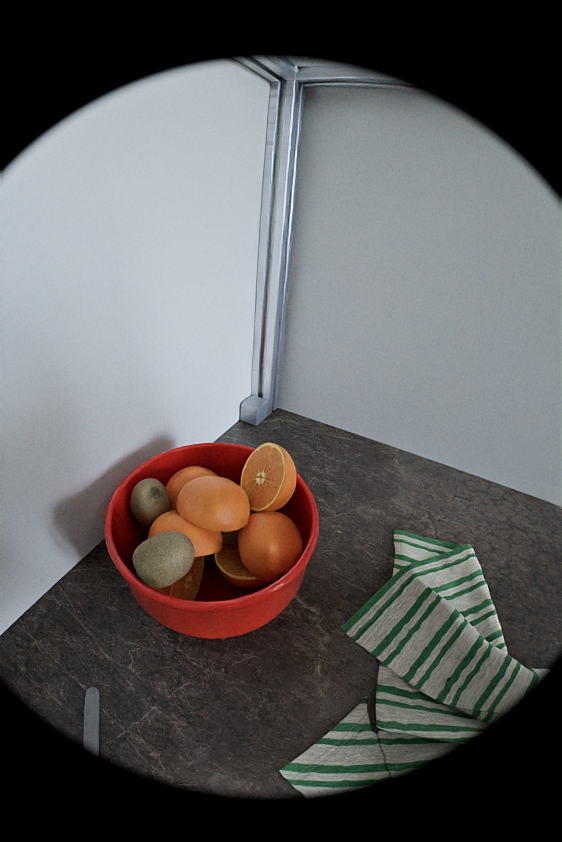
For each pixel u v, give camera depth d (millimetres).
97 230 239
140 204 265
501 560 371
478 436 487
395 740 204
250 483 346
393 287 449
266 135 376
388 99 305
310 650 285
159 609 242
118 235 260
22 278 197
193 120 264
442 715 213
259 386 609
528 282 348
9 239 173
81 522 331
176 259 338
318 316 527
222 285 431
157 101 216
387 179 373
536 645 263
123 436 358
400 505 456
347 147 372
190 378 439
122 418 348
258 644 288
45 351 239
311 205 441
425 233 389
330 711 233
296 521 364
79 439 301
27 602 275
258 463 347
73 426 290
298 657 278
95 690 225
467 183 325
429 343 462
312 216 450
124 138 213
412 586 335
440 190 348
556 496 452
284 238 457
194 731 211
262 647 285
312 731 218
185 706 230
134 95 193
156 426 406
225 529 282
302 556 265
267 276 501
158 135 241
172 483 344
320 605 327
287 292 528
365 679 259
